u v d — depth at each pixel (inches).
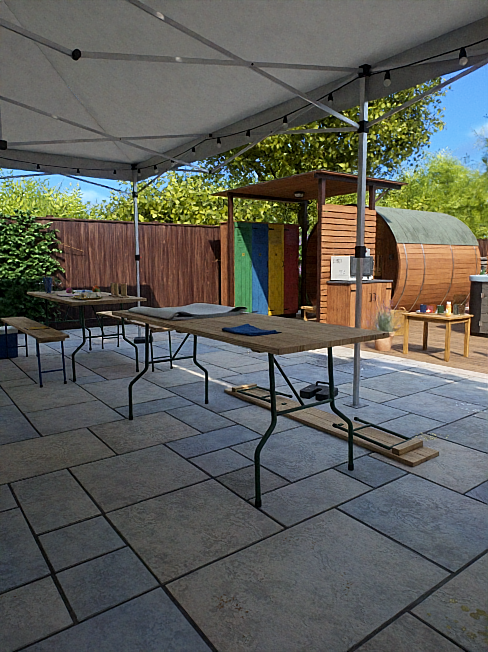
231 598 59.55
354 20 109.98
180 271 344.59
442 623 55.27
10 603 58.86
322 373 179.23
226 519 77.80
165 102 173.24
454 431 117.54
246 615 56.68
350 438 95.14
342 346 235.95
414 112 655.12
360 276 133.94
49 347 236.94
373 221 272.15
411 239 307.54
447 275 330.76
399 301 308.61
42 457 102.99
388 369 185.26
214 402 142.83
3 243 268.38
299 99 150.79
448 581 62.52
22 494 86.56
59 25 147.82
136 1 88.74
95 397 149.29
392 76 122.70
